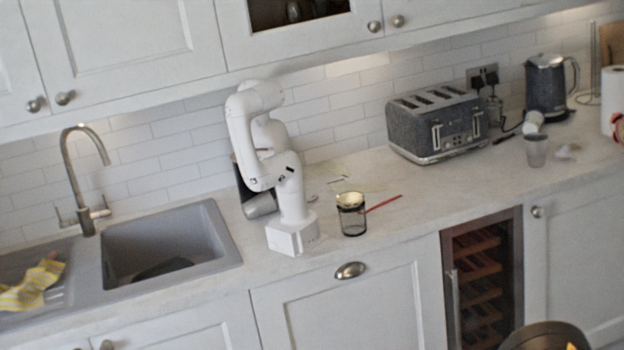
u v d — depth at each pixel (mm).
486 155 2280
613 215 2177
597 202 2134
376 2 1969
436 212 1960
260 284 1813
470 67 2527
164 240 2270
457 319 2039
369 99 2443
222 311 1829
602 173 2060
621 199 2164
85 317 1735
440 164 2274
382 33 2008
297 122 2388
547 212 2068
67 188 2215
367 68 2400
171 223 2258
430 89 2450
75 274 1945
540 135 2135
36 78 1750
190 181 2341
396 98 2414
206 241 2318
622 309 2354
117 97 1834
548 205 2059
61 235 2238
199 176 2344
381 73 2423
